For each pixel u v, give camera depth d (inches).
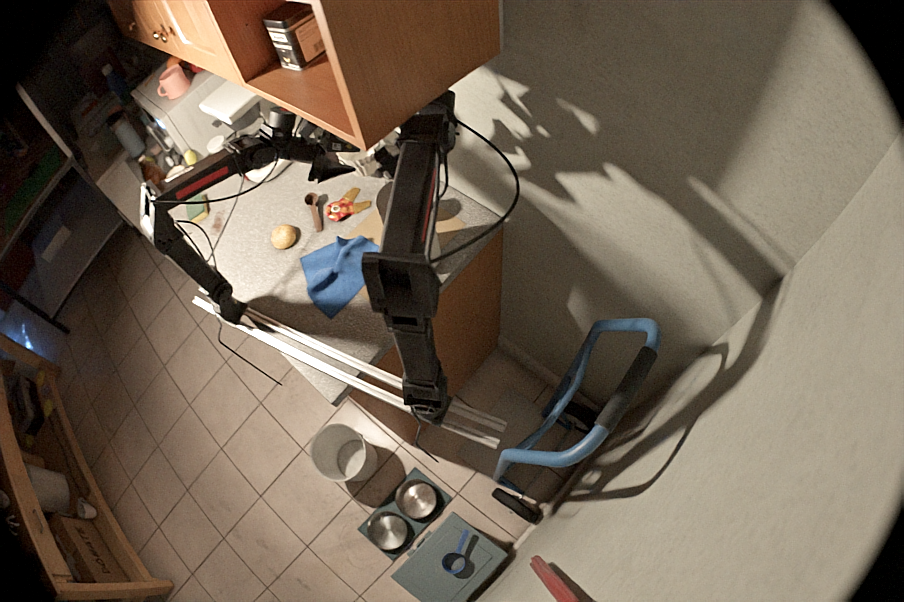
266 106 46.25
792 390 13.85
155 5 25.41
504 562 58.78
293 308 42.60
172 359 81.45
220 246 46.86
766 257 23.52
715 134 20.26
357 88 19.48
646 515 21.74
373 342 40.45
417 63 21.41
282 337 41.43
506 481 58.20
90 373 81.98
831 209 16.85
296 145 34.19
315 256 44.70
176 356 81.65
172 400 77.68
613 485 35.63
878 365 8.04
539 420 71.11
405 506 67.06
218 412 76.06
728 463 16.04
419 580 51.37
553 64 24.85
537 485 67.04
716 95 18.23
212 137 52.25
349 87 19.04
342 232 45.74
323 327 41.48
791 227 20.24
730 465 15.68
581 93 25.34
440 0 19.14
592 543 27.45
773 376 16.83
